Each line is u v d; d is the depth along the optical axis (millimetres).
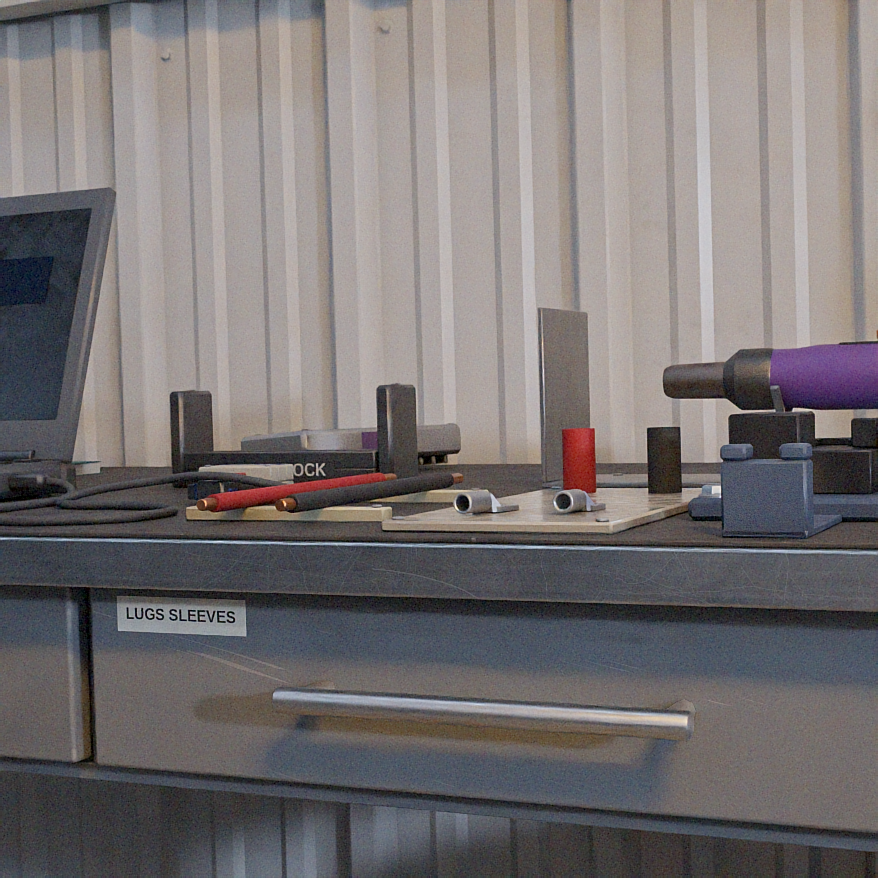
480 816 1589
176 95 1706
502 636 801
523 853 1564
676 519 842
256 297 1674
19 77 1792
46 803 1816
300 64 1641
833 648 732
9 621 932
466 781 813
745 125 1451
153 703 892
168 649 886
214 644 873
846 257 1418
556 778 792
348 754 841
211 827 1722
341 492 906
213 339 1690
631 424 1506
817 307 1430
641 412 1503
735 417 847
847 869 1438
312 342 1648
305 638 849
